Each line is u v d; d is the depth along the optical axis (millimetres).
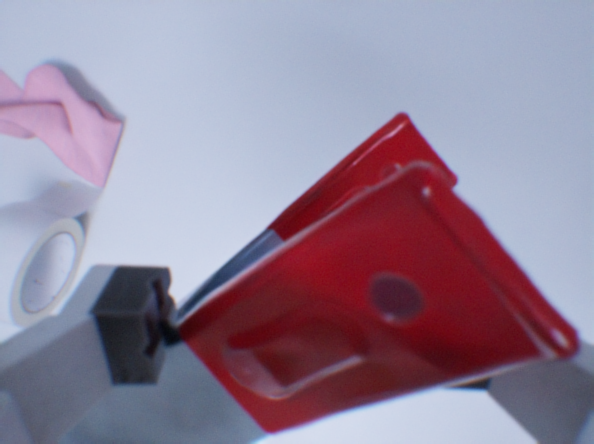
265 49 418
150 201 425
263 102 420
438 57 414
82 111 390
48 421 75
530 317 55
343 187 153
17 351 69
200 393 97
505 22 412
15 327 432
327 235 65
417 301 64
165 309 94
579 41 411
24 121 397
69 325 75
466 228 54
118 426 112
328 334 71
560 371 72
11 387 68
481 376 65
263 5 417
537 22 411
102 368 83
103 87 423
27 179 428
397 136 153
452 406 424
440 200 53
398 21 414
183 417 102
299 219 153
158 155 424
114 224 427
